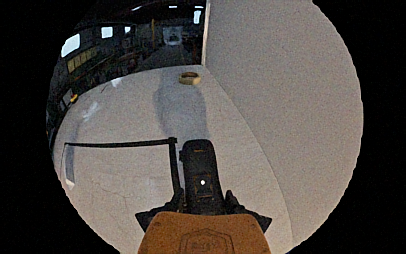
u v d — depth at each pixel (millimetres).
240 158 204
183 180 164
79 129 174
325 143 61
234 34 239
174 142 221
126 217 75
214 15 314
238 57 260
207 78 473
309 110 94
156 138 223
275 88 162
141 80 442
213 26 362
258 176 172
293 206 85
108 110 271
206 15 368
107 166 141
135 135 219
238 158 204
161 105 308
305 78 90
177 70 538
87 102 299
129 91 365
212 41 419
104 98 326
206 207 103
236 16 190
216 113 300
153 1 3644
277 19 85
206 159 165
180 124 260
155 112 284
